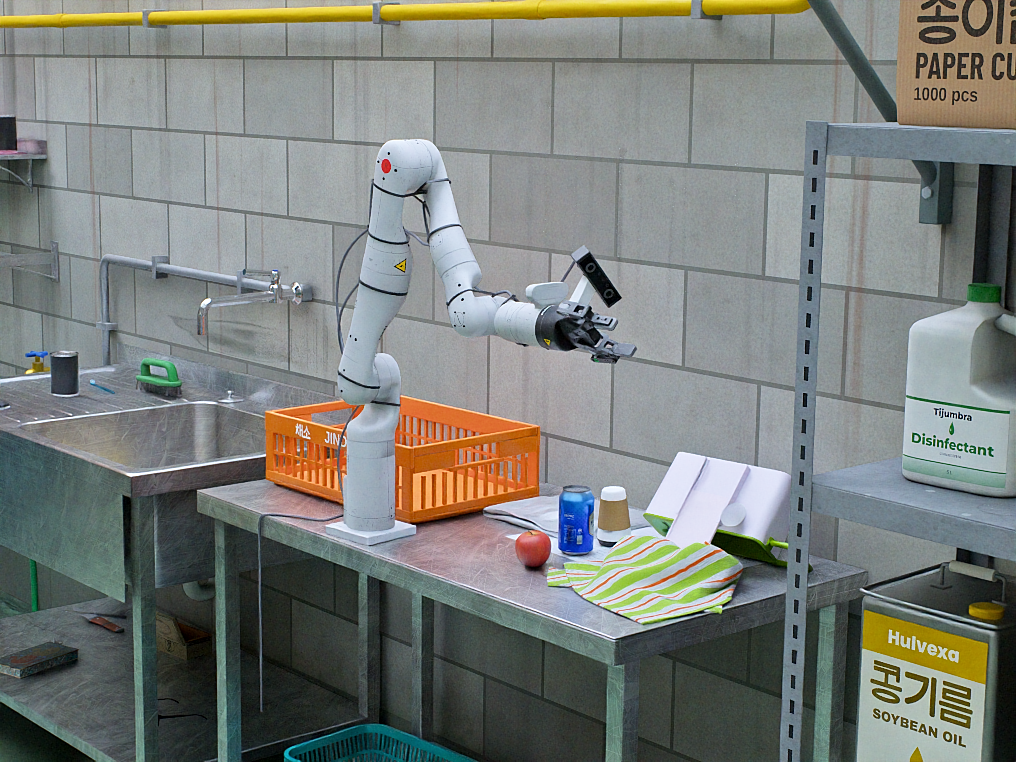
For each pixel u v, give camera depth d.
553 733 3.976
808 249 2.655
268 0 4.534
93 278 5.395
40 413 4.560
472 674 4.177
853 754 3.324
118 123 5.183
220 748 3.877
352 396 3.344
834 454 3.286
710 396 3.508
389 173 3.198
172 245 5.021
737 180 3.397
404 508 3.498
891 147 2.525
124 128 5.159
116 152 5.209
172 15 4.783
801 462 2.707
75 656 4.786
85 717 4.367
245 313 4.767
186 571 4.039
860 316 3.208
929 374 2.665
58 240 5.544
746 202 3.386
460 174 4.024
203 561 4.064
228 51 4.700
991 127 2.504
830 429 3.287
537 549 3.196
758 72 3.331
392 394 3.381
